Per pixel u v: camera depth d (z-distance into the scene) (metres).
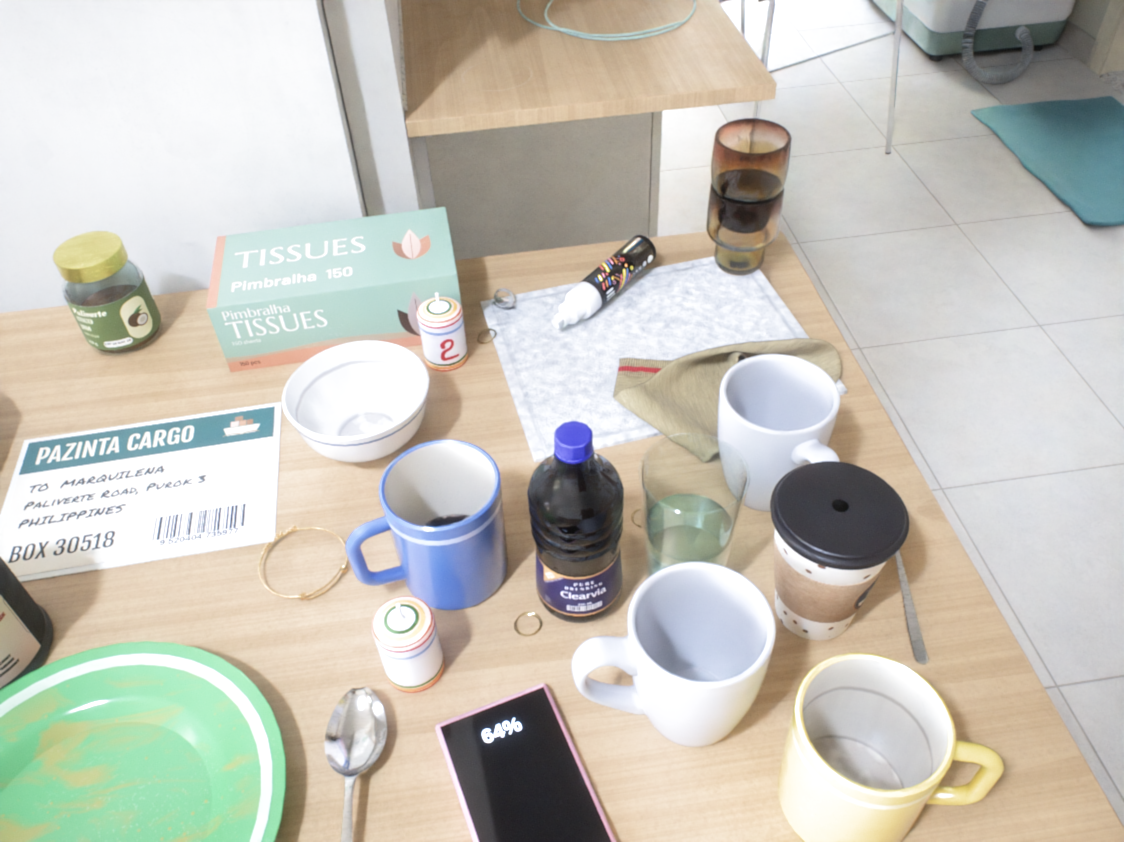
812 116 2.704
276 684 0.631
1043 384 1.870
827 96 2.789
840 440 0.770
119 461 0.784
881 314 2.049
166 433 0.806
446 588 0.645
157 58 0.830
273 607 0.675
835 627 0.624
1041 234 2.239
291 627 0.663
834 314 2.055
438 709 0.613
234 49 0.834
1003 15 2.806
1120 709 1.374
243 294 0.823
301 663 0.642
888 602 0.657
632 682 0.621
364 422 0.802
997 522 1.629
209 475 0.768
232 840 0.542
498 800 0.558
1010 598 1.518
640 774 0.576
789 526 0.568
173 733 0.604
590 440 0.553
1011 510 1.646
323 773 0.585
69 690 0.615
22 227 0.923
